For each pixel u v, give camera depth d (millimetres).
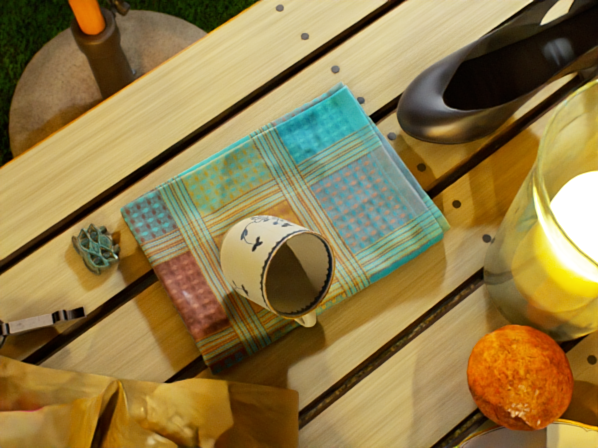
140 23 1551
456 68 720
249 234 626
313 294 644
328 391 667
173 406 636
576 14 721
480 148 742
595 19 715
